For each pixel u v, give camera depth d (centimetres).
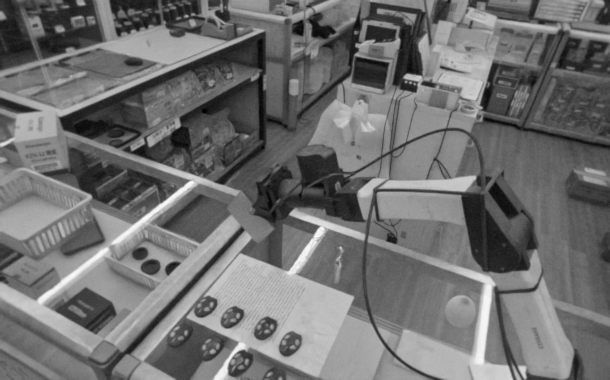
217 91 241.0
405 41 186.8
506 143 347.5
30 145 110.5
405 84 186.2
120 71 187.0
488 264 54.3
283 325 81.1
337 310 84.8
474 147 338.1
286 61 310.7
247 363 72.8
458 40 251.1
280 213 77.9
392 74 185.5
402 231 218.9
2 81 172.1
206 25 238.5
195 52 216.0
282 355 75.4
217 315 82.1
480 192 50.1
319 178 69.8
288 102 333.5
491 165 315.5
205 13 452.1
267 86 332.5
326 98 404.4
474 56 241.3
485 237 52.3
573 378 57.4
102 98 163.4
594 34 309.4
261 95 287.2
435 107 174.5
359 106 184.7
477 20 253.8
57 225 92.0
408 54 190.9
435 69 208.9
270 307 84.5
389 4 198.4
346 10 422.4
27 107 154.7
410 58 204.6
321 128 202.2
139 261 134.0
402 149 191.8
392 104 181.6
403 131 186.5
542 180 301.7
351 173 72.9
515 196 56.1
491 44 266.3
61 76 180.4
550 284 216.0
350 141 194.6
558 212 269.7
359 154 195.9
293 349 75.6
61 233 98.3
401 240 222.6
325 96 408.4
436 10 253.0
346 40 462.3
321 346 77.7
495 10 353.6
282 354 75.2
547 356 57.6
